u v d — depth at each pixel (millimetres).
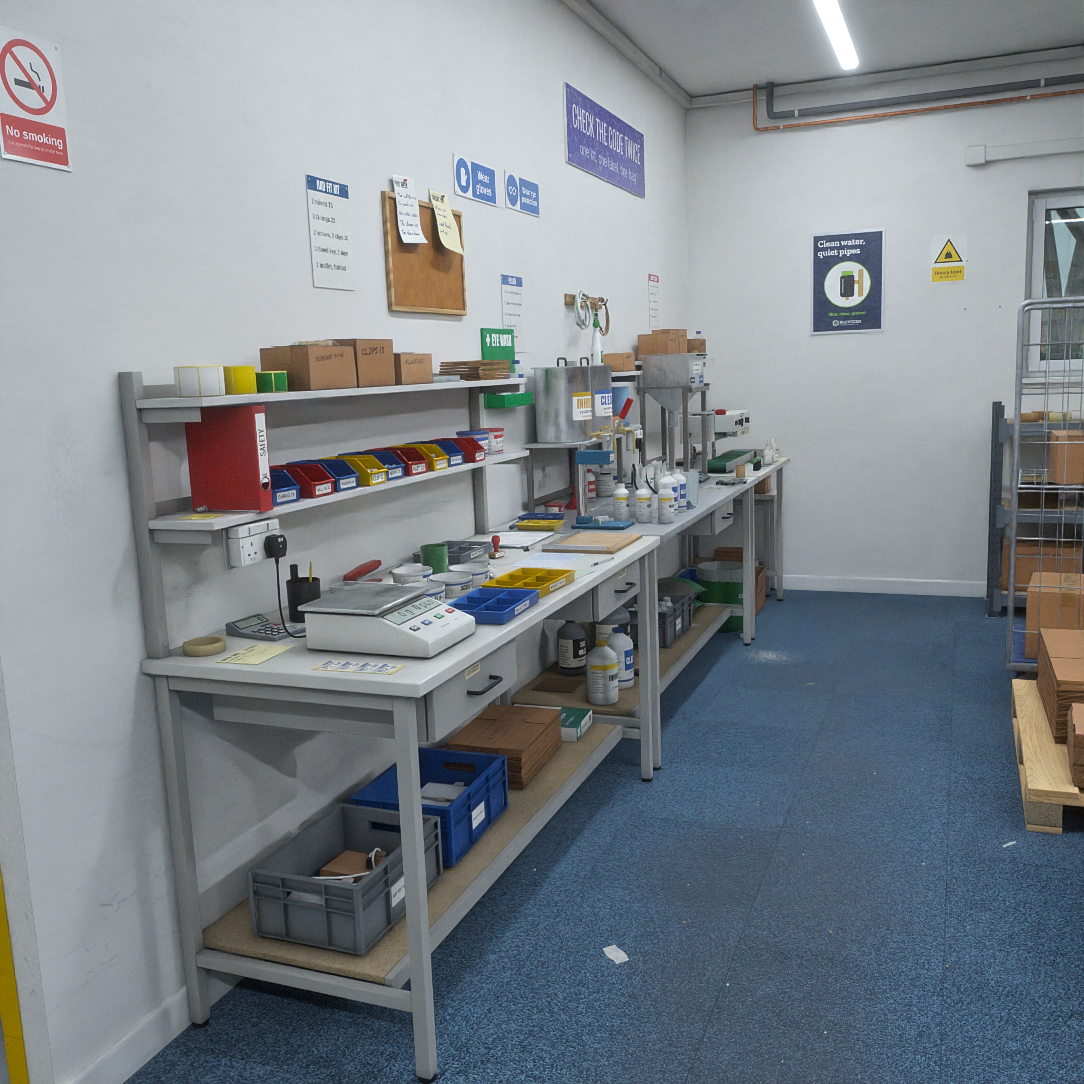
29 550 2046
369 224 3180
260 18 2669
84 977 2203
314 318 2923
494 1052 2347
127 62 2252
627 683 4257
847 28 5287
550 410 4240
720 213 6704
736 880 3080
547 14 4469
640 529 3886
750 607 5585
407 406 3426
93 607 2201
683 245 6712
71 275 2125
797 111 6365
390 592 2430
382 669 2172
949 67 6046
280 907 2439
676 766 3967
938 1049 2298
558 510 4319
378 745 3307
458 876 2733
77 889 2180
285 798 2852
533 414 4434
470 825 2878
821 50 5730
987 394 6304
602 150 5145
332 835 2749
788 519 6867
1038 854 3165
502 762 3112
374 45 3182
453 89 3674
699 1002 2500
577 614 3213
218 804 2592
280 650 2353
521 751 3252
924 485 6522
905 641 5564
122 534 2273
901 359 6450
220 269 2550
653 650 3857
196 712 2508
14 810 2045
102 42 2186
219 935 2489
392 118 3291
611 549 3417
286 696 2221
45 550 2082
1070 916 2813
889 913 2865
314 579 2677
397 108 3319
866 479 6644
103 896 2247
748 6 4969
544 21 4440
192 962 2447
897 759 3950
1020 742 3731
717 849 3280
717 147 6644
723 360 6852
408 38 3372
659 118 6121
